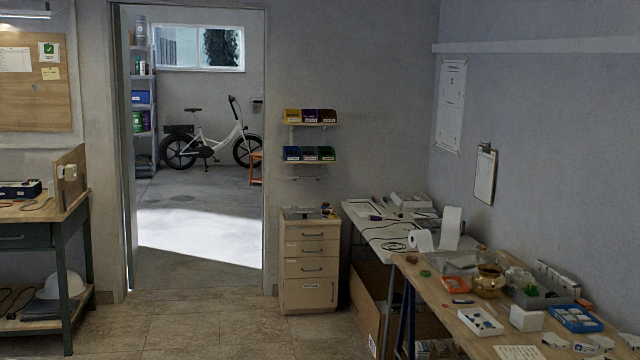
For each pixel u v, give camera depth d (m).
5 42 3.249
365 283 3.818
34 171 3.459
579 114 2.231
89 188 3.467
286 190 3.781
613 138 2.036
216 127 8.328
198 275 4.266
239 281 4.179
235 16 8.004
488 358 1.748
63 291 3.001
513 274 2.321
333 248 3.561
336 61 3.636
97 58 3.371
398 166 3.887
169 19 7.854
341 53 3.629
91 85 3.401
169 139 7.880
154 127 8.166
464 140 3.317
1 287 3.492
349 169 3.827
